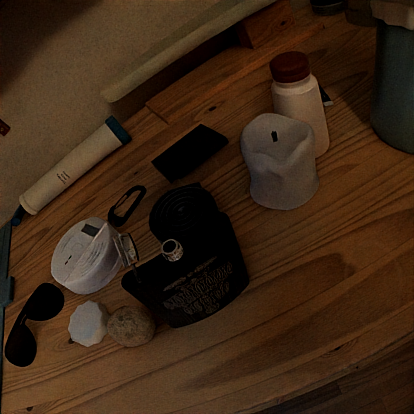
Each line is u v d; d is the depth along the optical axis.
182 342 0.234
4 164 0.571
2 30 0.338
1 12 0.311
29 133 0.515
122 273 0.327
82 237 0.355
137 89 0.443
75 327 0.321
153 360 0.248
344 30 0.172
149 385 0.239
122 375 0.265
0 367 0.417
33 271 0.480
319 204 0.177
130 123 0.478
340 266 0.150
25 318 0.392
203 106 0.344
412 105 0.081
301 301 0.168
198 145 0.303
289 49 0.245
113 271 0.328
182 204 0.263
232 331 0.204
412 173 0.108
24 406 0.345
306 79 0.136
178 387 0.218
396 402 0.403
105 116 0.493
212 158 0.294
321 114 0.154
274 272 0.194
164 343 0.248
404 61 0.065
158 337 0.255
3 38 0.350
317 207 0.178
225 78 0.310
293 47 0.241
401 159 0.117
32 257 0.505
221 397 0.187
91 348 0.311
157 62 0.313
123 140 0.432
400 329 0.101
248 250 0.220
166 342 0.247
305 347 0.153
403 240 0.111
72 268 0.341
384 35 0.067
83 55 0.387
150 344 0.258
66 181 0.498
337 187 0.166
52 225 0.506
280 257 0.194
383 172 0.131
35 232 0.543
